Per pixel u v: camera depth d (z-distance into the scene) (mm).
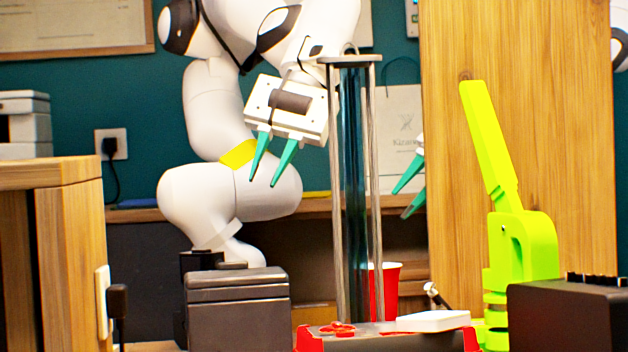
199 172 2743
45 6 4207
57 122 4233
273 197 2758
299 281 4240
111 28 4212
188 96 2883
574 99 2495
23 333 1844
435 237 2527
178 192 2725
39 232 1685
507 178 1989
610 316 1682
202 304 2154
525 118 2498
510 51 2479
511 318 1860
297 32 2468
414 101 4120
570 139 2506
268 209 2766
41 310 1866
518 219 1926
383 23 4241
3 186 1682
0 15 4206
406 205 3792
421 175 4126
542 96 2492
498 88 2488
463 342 1799
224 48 2878
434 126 2496
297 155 4249
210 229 2735
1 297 1864
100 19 4211
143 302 3793
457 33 2472
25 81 4228
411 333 1795
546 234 1919
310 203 3787
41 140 3946
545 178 2516
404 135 4121
